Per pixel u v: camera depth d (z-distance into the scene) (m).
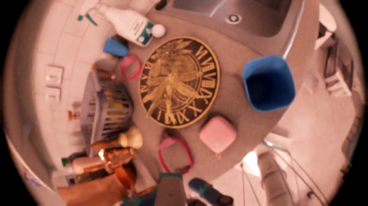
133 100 0.351
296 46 0.136
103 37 0.332
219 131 0.193
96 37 0.309
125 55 0.401
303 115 0.627
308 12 0.094
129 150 0.322
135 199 0.054
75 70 0.312
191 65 0.249
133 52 0.383
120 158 0.265
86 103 0.343
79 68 0.324
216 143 0.193
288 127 0.706
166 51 0.289
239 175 0.875
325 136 0.407
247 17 0.391
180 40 0.270
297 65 0.138
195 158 0.231
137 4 0.331
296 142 0.630
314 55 0.543
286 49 0.148
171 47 0.281
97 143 0.209
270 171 0.387
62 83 0.283
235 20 0.420
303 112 0.630
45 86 0.207
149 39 0.322
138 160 0.325
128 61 0.364
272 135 0.690
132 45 0.395
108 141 0.241
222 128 0.191
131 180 0.275
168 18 0.313
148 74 0.315
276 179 0.309
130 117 0.354
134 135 0.308
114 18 0.205
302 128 0.616
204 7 0.423
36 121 0.190
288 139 0.605
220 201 0.055
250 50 0.192
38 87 0.173
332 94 0.376
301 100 0.654
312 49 0.112
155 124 0.295
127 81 0.380
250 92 0.187
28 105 0.133
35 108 0.175
